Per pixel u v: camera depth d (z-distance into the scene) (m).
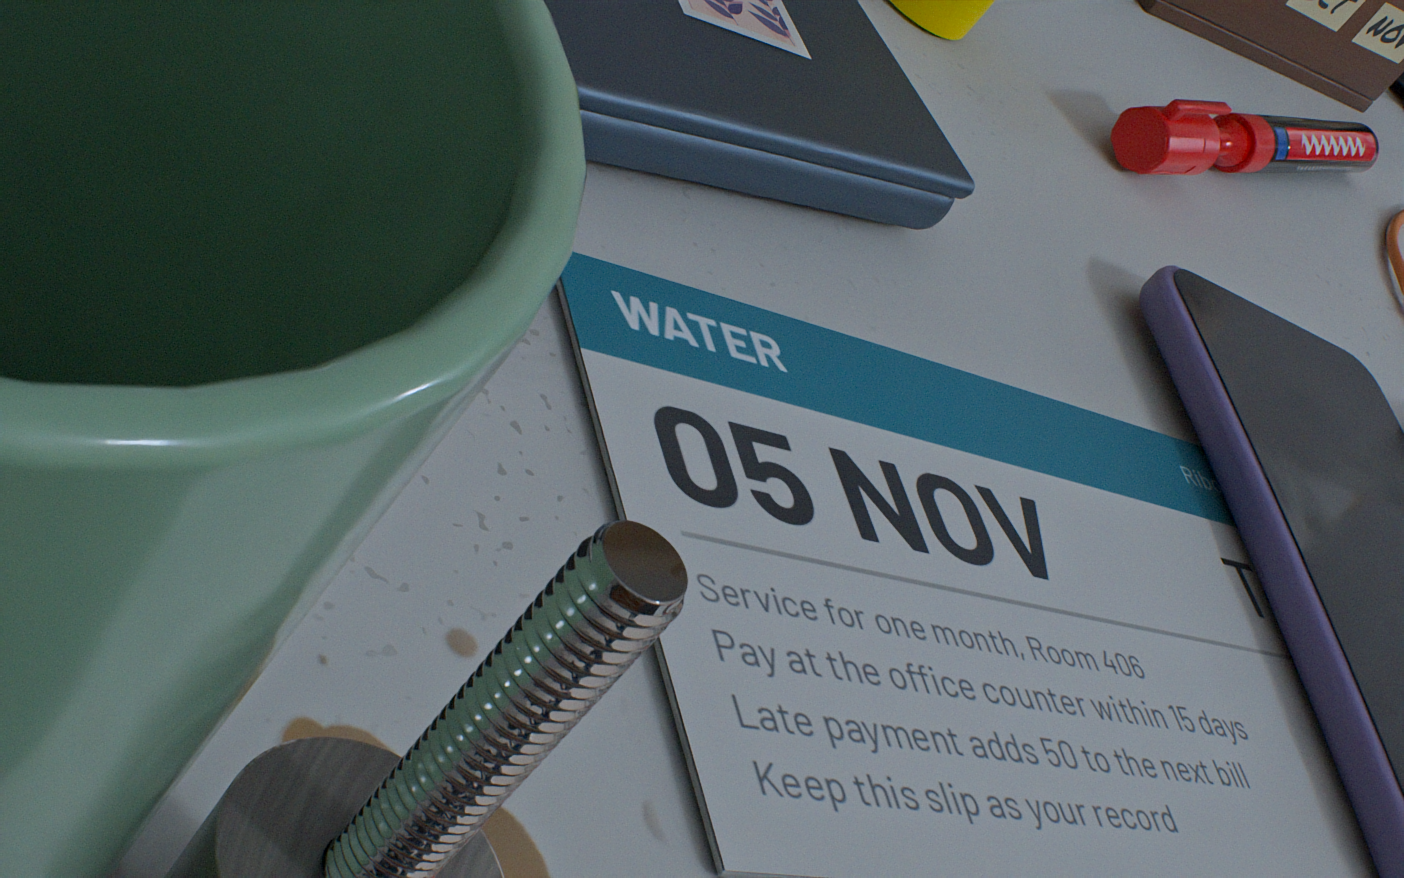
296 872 0.138
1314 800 0.285
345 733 0.185
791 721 0.224
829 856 0.212
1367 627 0.312
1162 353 0.357
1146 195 0.420
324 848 0.142
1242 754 0.281
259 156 0.127
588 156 0.278
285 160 0.126
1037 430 0.309
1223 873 0.256
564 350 0.250
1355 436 0.367
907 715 0.238
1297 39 0.558
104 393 0.070
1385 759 0.286
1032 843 0.236
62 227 0.139
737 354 0.270
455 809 0.130
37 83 0.133
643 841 0.200
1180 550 0.312
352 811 0.146
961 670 0.251
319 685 0.188
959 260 0.339
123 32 0.130
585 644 0.119
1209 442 0.338
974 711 0.247
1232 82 0.529
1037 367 0.329
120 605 0.078
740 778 0.212
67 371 0.144
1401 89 0.666
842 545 0.254
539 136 0.102
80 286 0.141
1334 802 0.288
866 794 0.223
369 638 0.197
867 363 0.290
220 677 0.095
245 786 0.141
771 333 0.280
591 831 0.197
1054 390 0.327
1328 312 0.446
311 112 0.123
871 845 0.218
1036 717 0.255
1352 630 0.308
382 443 0.083
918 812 0.227
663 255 0.281
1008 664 0.259
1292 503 0.326
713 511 0.243
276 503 0.079
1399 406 0.434
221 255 0.131
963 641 0.256
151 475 0.071
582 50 0.272
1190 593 0.304
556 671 0.120
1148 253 0.397
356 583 0.201
